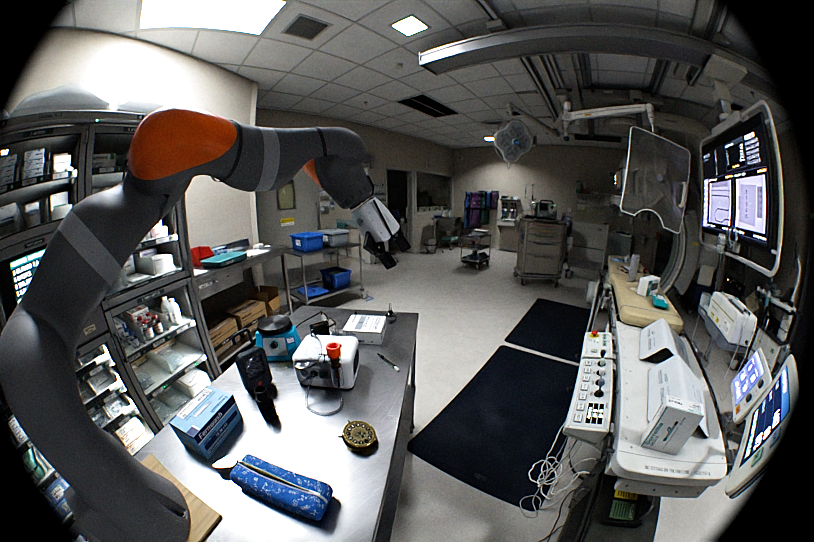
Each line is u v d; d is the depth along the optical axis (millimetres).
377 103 3669
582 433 532
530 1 1028
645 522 248
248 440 469
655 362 697
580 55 1442
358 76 2651
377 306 3443
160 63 1080
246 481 316
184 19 842
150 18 604
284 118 3597
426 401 1719
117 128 630
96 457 100
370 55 2145
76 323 163
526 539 618
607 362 785
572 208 5591
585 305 3132
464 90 3045
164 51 1053
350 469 433
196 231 1973
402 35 1770
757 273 877
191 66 1420
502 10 1232
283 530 266
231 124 341
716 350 1288
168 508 189
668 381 502
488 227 7343
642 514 275
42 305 103
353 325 983
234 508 282
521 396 1648
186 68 1375
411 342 961
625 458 370
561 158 5469
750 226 460
